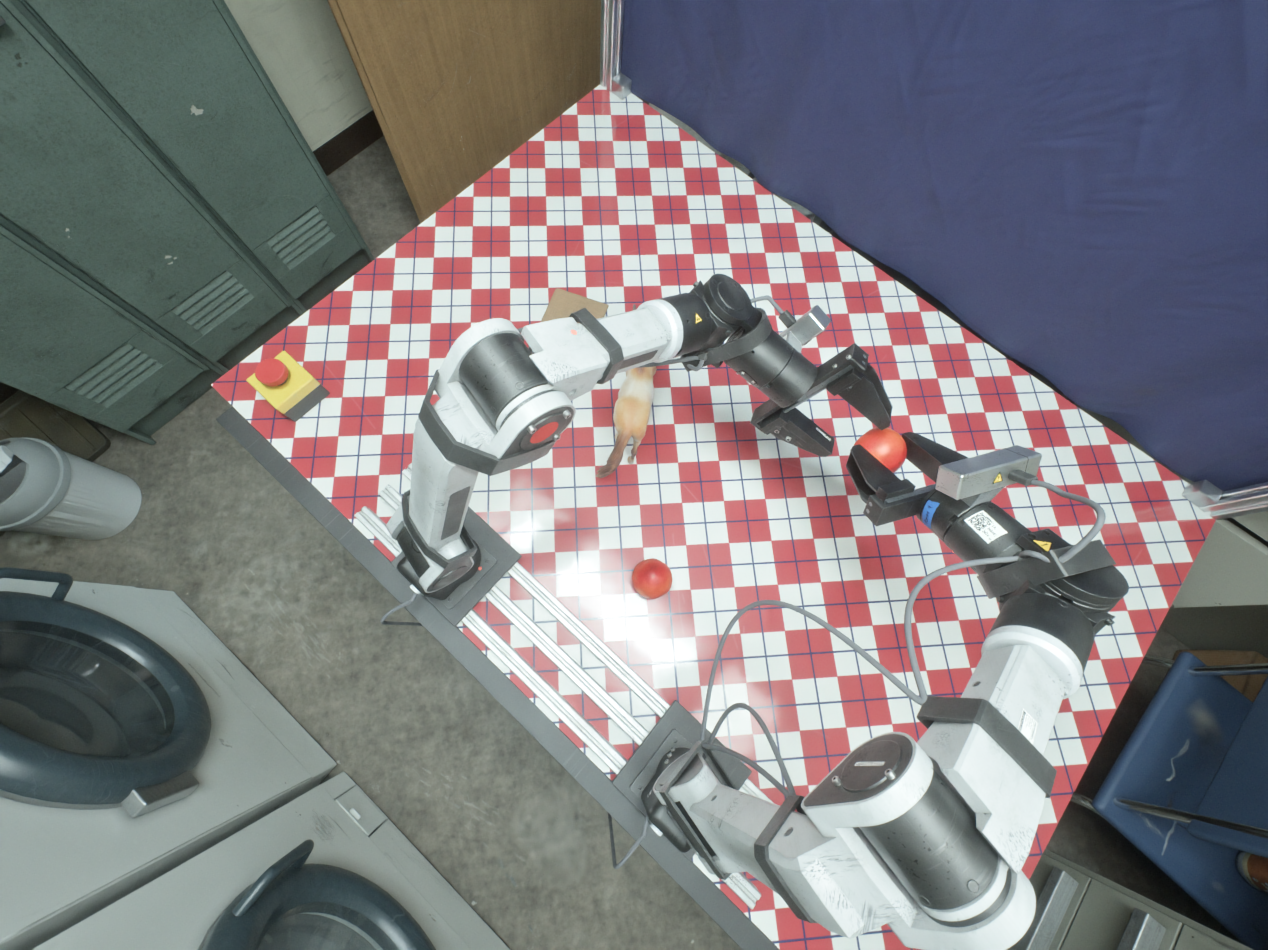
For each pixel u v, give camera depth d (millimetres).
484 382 389
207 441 1639
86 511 1410
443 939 1127
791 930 645
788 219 967
